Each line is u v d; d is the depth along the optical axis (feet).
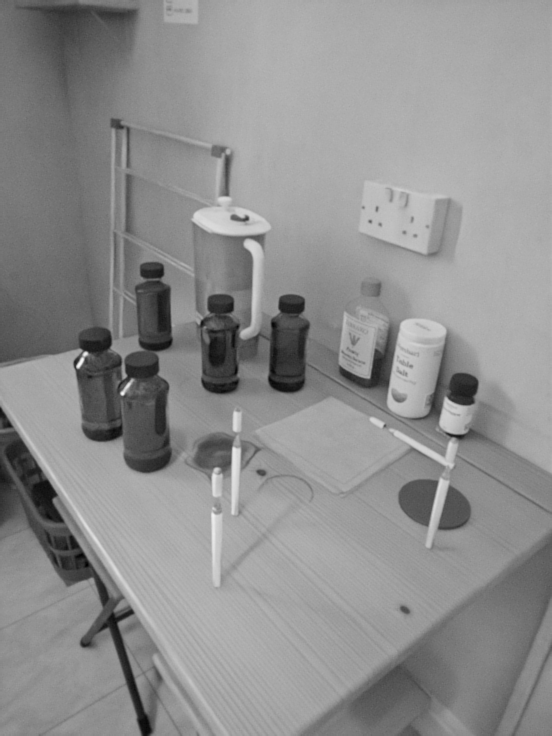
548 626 2.902
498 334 2.804
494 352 2.847
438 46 2.664
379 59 2.938
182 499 2.465
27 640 4.545
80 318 7.307
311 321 3.911
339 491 2.554
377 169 3.130
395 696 2.761
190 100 4.375
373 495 2.551
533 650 3.017
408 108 2.877
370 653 1.871
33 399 3.092
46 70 5.951
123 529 2.294
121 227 5.633
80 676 4.309
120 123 5.213
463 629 3.518
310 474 2.650
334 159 3.361
